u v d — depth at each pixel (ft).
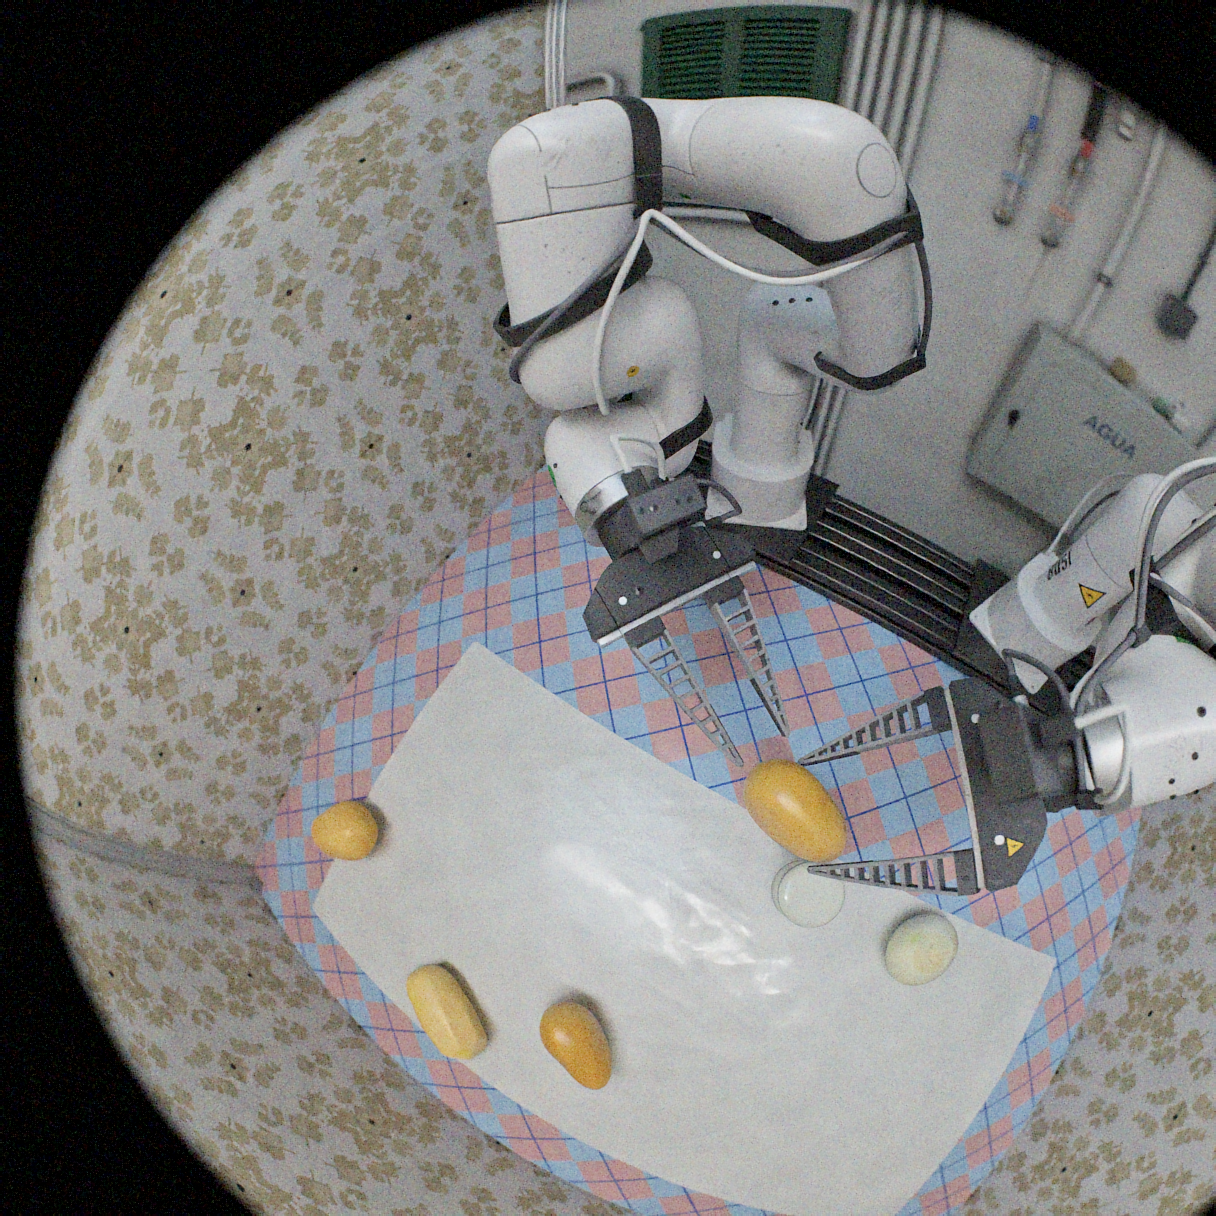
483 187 0.638
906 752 1.493
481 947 1.141
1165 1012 0.688
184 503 0.464
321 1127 0.356
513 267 0.438
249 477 0.666
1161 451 1.847
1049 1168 0.565
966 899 1.289
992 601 1.537
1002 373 2.653
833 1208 0.765
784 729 1.021
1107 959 1.145
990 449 2.879
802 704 1.543
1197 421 1.675
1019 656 0.745
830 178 0.312
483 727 1.437
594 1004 1.108
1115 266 1.161
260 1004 0.577
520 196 0.309
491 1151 0.752
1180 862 1.035
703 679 1.560
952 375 2.949
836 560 1.643
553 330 0.545
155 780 0.539
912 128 1.017
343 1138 0.383
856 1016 1.127
